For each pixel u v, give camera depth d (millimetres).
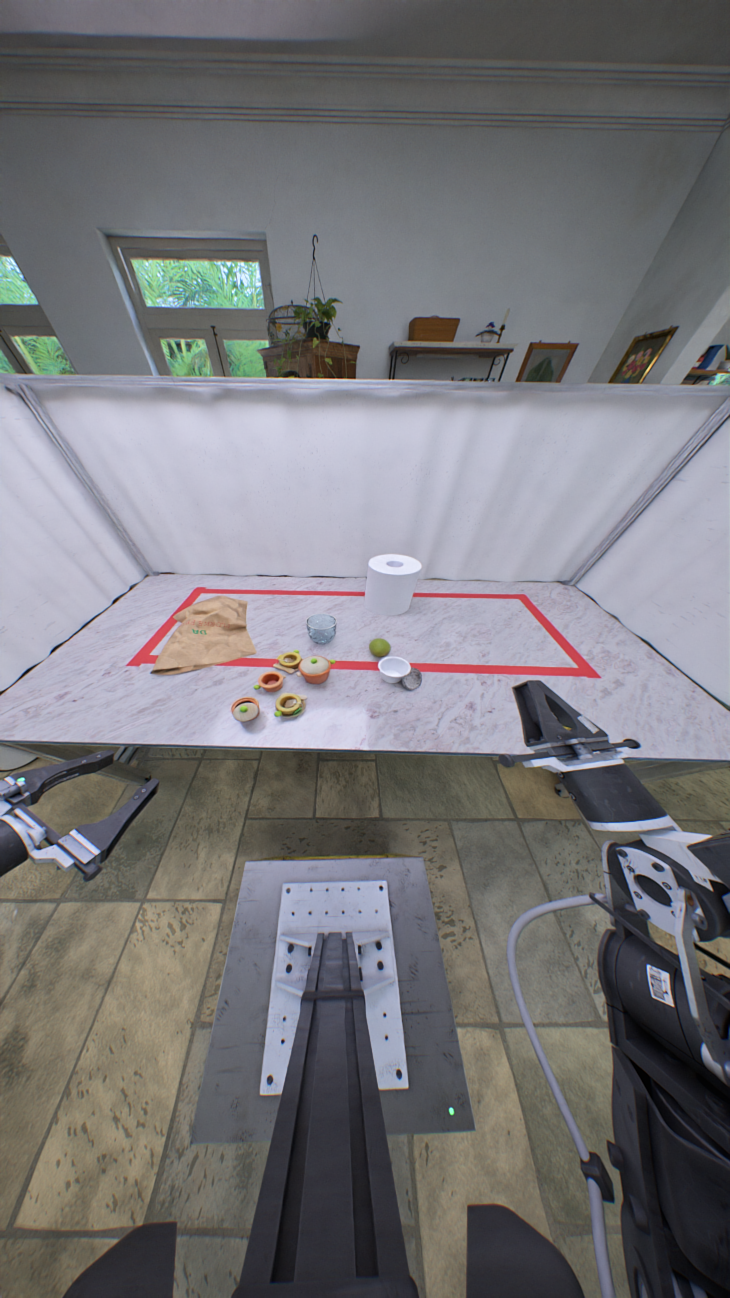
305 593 1036
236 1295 97
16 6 1367
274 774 1122
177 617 889
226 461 810
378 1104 170
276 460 796
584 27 1408
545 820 1009
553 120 1731
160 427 743
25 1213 508
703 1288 130
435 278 2227
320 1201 124
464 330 2452
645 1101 158
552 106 1690
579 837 969
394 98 1672
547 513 899
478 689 690
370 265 2179
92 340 2509
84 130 1770
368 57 1541
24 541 702
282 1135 153
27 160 1849
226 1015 440
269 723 608
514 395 672
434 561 1072
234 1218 507
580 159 1839
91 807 1021
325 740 579
